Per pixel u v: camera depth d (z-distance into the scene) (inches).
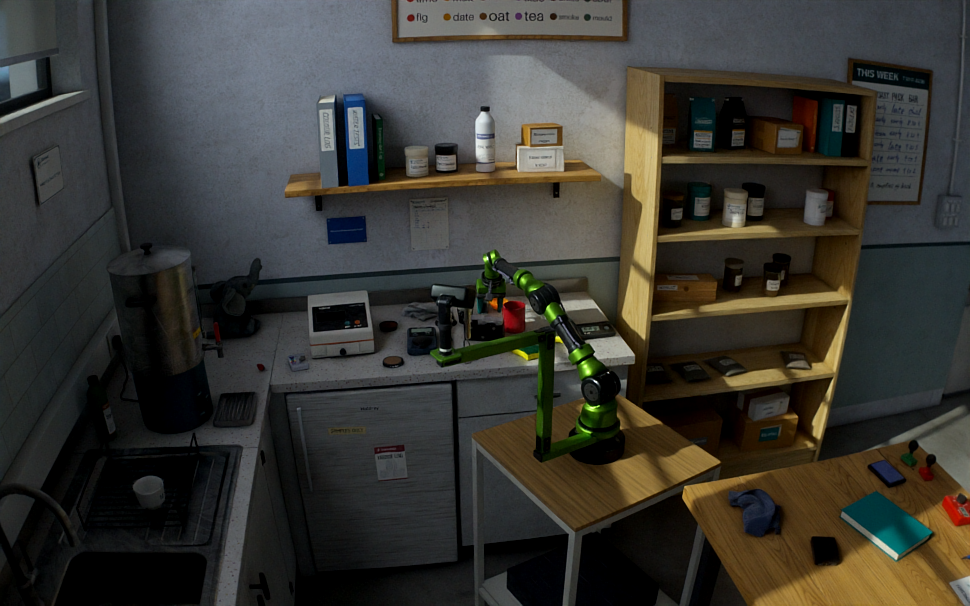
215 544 65.05
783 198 121.58
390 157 110.12
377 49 103.50
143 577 64.11
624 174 115.82
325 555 107.04
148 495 67.09
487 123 103.44
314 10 99.77
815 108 107.31
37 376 71.11
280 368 98.80
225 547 64.89
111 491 71.99
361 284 117.18
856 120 106.31
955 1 111.61
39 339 72.52
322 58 102.76
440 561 110.54
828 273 122.46
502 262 94.40
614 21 106.27
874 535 60.49
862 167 108.75
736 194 108.75
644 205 108.43
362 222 113.12
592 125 112.70
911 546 58.14
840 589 55.82
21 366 67.19
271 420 97.77
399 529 106.92
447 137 110.24
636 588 93.25
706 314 112.90
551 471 83.50
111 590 64.16
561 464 84.73
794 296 117.79
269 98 103.78
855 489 68.91
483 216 115.89
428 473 103.67
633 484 80.57
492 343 72.75
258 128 105.24
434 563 110.65
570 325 85.76
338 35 101.80
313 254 114.10
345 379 96.05
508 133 111.35
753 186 113.25
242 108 103.67
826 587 56.34
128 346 78.78
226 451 79.88
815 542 61.35
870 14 110.97
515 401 102.11
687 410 127.57
